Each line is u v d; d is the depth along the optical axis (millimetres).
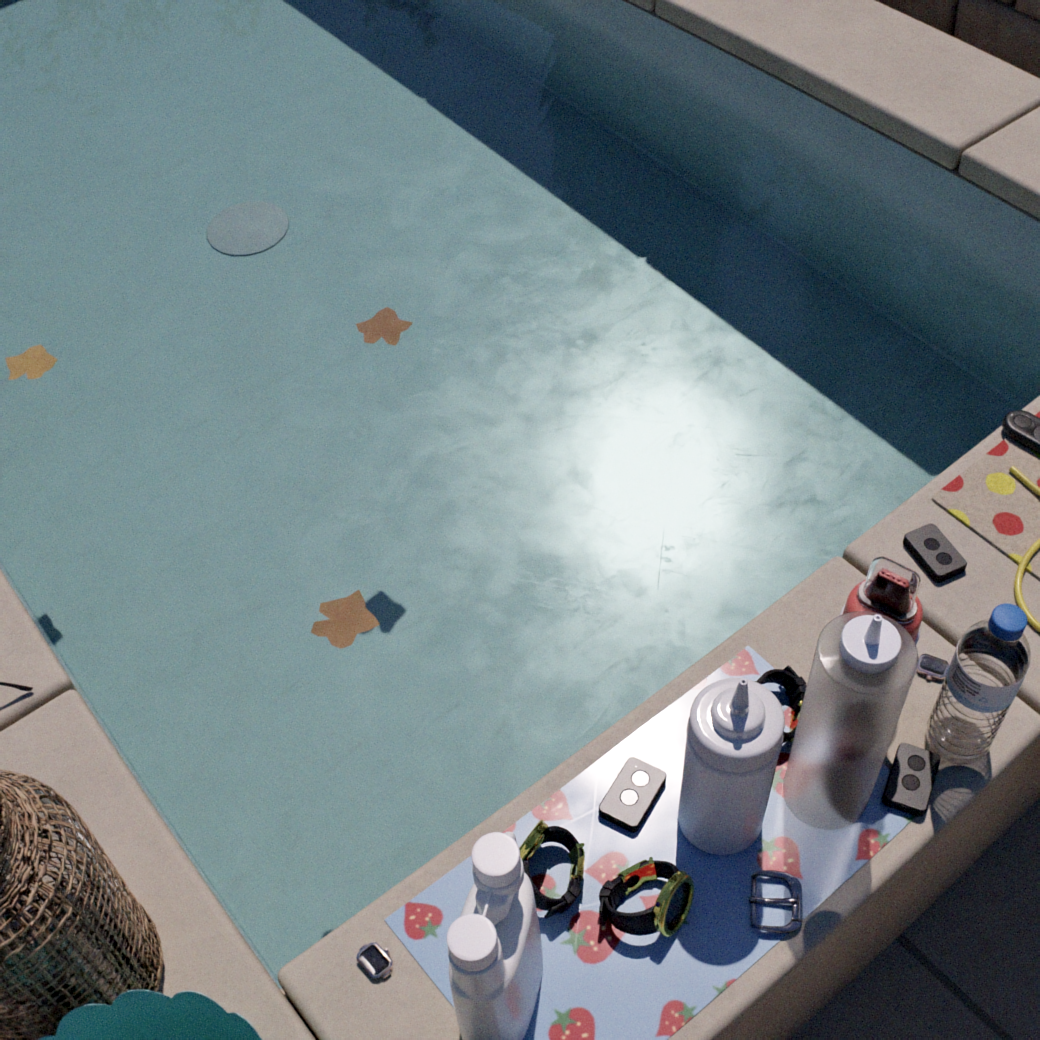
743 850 963
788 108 1800
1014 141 1596
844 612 948
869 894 937
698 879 949
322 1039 881
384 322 1527
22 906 724
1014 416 1238
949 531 1165
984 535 1156
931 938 1423
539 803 999
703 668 1078
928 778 984
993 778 998
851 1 1862
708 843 947
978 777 994
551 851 970
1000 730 1022
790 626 1103
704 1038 869
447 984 902
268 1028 884
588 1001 889
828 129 1757
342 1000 897
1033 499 1182
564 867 961
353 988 903
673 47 1930
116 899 820
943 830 976
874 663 814
